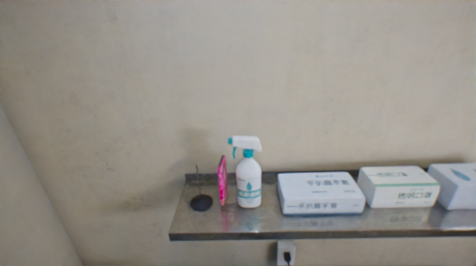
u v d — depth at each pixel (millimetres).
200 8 611
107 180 868
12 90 720
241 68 678
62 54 670
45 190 895
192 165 831
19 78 703
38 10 620
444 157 797
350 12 609
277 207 712
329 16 614
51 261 917
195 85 703
